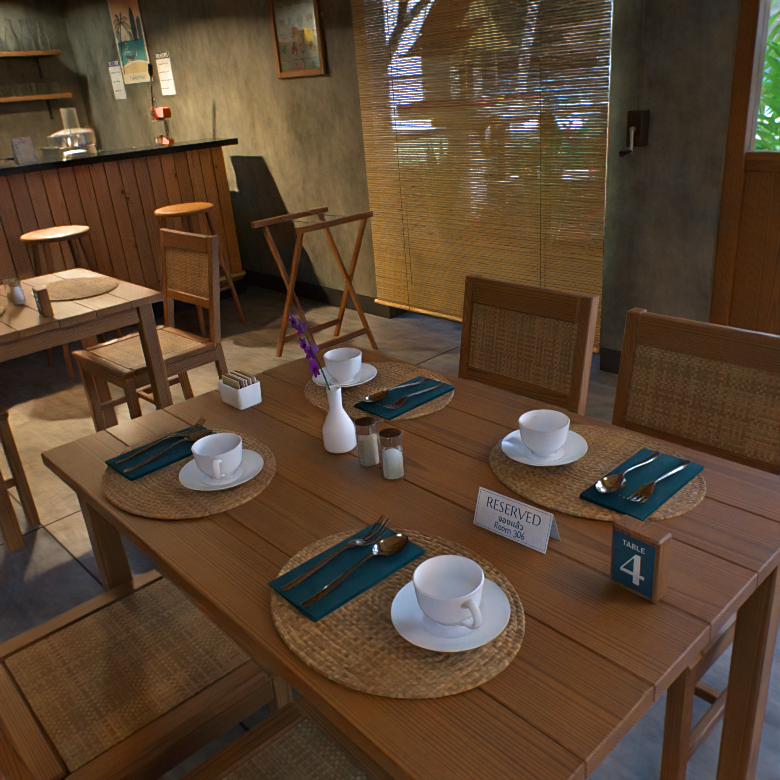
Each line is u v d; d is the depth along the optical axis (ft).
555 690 2.678
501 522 3.589
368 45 12.800
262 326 15.316
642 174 10.158
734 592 3.086
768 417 4.791
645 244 10.465
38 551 8.208
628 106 9.988
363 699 2.709
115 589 5.035
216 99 17.039
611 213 10.691
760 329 9.864
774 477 3.881
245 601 3.281
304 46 14.237
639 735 5.366
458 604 2.830
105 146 22.078
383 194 13.751
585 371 5.947
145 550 3.802
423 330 14.248
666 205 10.055
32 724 3.997
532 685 2.708
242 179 17.347
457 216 12.602
